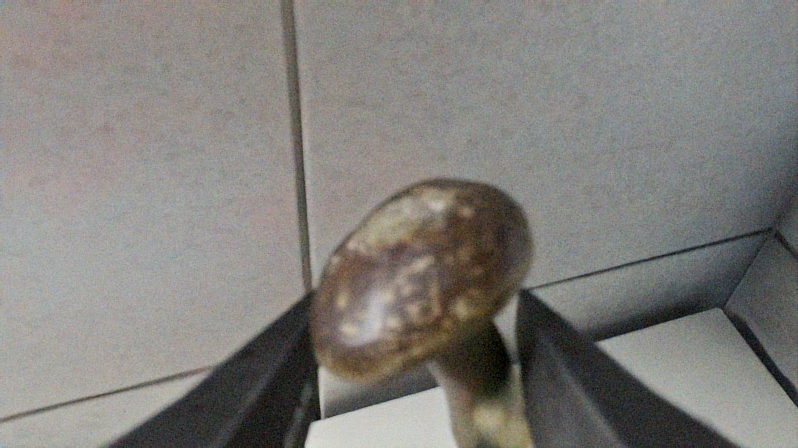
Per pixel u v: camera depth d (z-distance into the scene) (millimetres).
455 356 113
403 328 96
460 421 123
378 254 102
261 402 90
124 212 239
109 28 193
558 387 98
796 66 315
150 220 245
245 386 90
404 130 257
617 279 394
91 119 210
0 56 188
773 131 345
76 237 239
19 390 282
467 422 121
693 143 328
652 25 265
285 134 240
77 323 267
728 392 400
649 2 256
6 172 212
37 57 191
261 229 268
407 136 260
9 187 216
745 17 280
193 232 256
